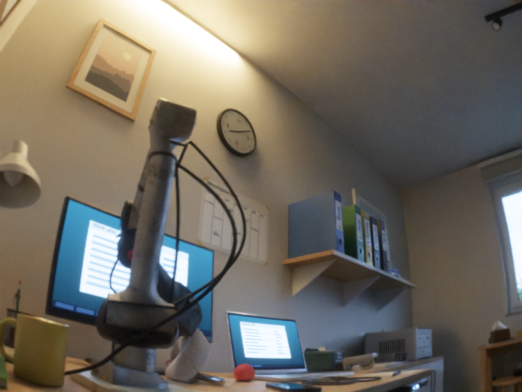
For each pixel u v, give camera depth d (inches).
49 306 27.98
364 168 114.46
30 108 39.95
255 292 61.97
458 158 114.46
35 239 36.87
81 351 36.81
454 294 107.59
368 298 93.00
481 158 112.75
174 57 63.21
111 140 48.92
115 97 50.98
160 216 21.60
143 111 54.69
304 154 87.50
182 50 65.37
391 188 130.27
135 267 20.23
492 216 106.24
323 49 77.52
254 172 71.11
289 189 78.42
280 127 82.94
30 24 41.45
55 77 43.75
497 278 97.54
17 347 13.13
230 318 45.56
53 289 28.92
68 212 32.91
